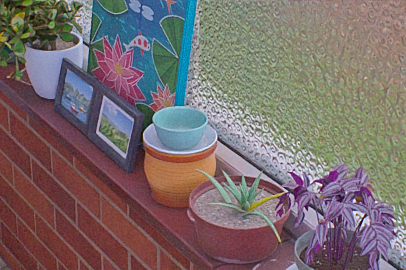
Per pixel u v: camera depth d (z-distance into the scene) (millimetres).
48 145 2239
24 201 2459
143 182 1902
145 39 1938
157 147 1793
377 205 1452
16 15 2081
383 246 1395
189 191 1801
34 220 2435
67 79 2117
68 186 2194
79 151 2007
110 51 2056
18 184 2459
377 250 1519
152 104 1950
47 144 2243
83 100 2069
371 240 1395
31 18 2160
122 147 1949
